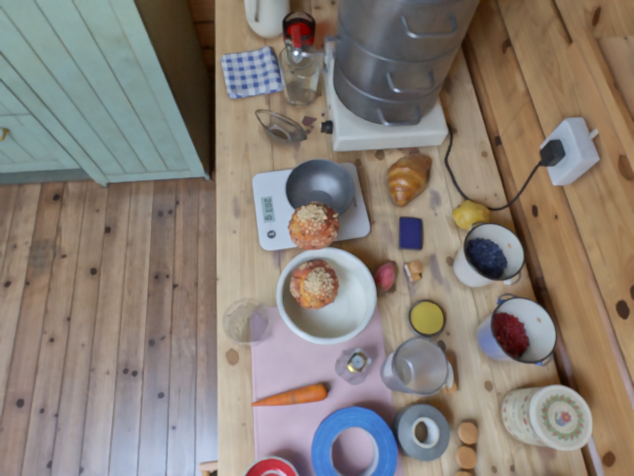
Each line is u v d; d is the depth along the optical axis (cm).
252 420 74.4
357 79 80.4
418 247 87.2
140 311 159.9
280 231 86.2
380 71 75.6
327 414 75.1
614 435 68.8
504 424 75.3
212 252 170.1
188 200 178.5
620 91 41.5
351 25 72.0
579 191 72.7
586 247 72.0
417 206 91.9
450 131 98.2
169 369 152.5
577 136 68.5
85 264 166.0
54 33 106.3
